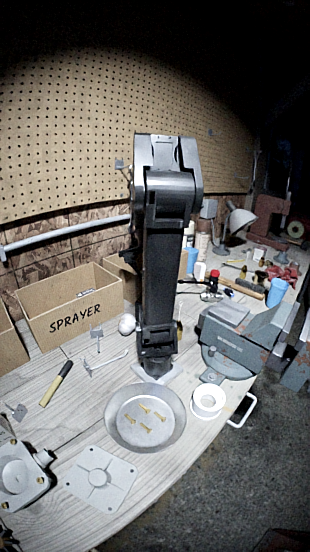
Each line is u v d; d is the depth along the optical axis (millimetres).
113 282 622
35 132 366
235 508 586
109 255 764
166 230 268
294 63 942
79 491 213
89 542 138
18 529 116
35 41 198
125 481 243
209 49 558
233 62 699
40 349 458
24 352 422
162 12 318
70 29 226
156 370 416
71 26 220
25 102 300
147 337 385
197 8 374
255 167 1191
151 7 283
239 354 441
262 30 630
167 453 301
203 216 1088
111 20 266
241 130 1033
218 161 990
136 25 321
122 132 547
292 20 398
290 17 376
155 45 416
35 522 141
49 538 123
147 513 578
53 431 306
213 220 1236
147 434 321
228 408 384
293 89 868
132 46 375
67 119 407
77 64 323
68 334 512
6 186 379
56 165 455
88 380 425
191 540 454
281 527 438
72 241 623
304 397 1126
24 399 350
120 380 435
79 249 655
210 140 870
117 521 181
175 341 410
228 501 625
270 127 1177
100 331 529
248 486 683
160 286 323
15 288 525
